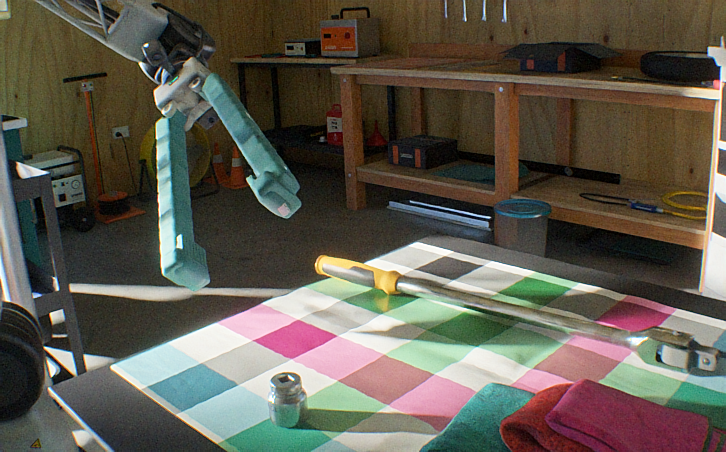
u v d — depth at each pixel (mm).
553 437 447
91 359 2564
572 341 670
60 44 4369
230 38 5357
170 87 892
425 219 4120
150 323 2872
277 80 5646
